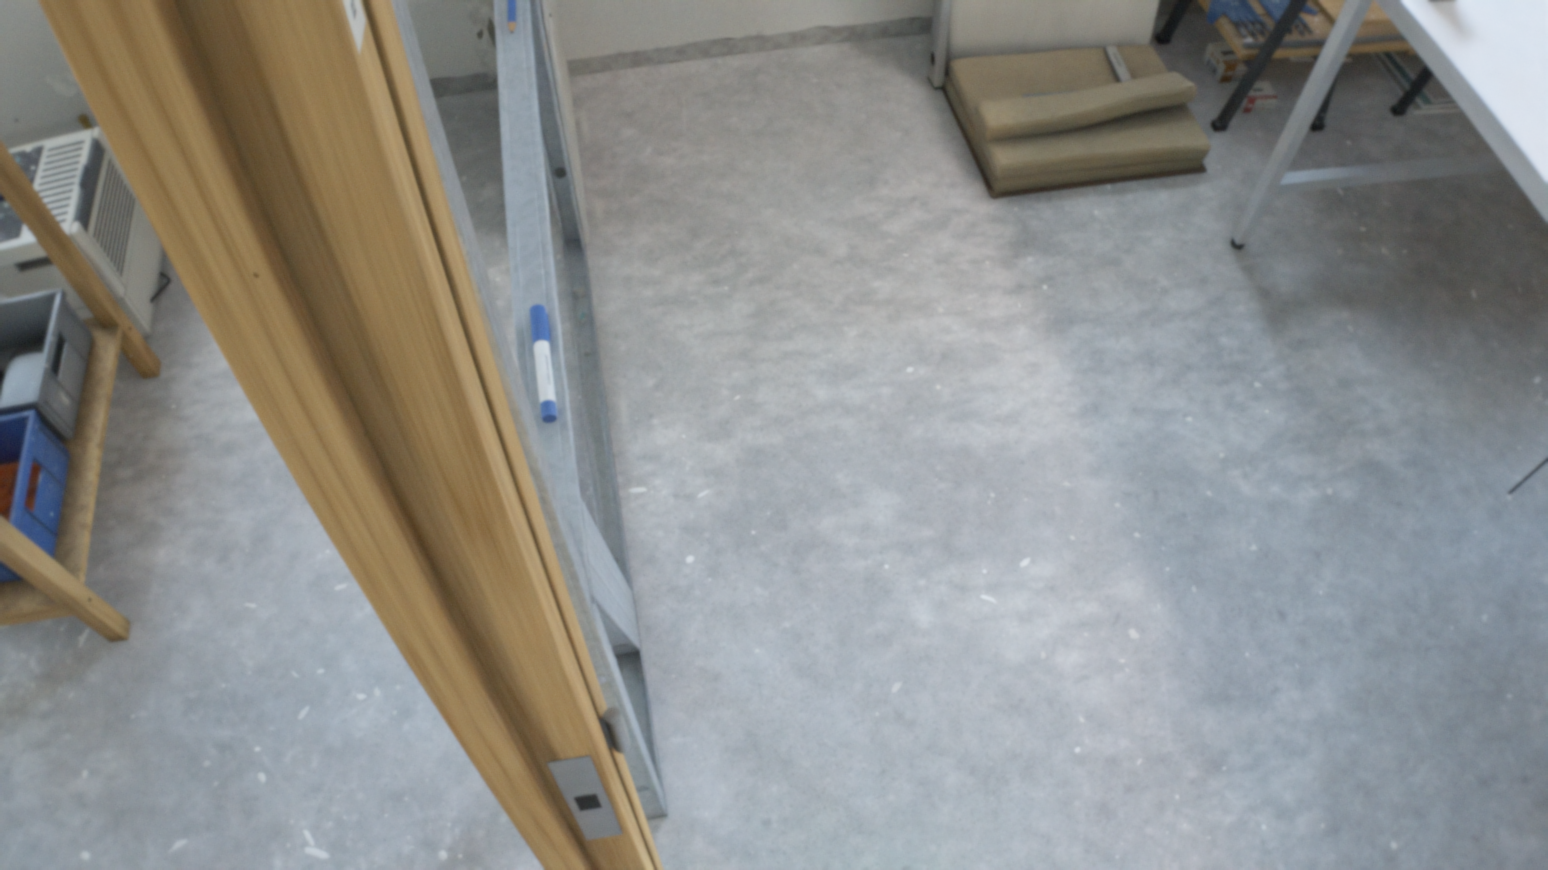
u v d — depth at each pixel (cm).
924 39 277.5
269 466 206.4
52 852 164.1
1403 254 239.3
